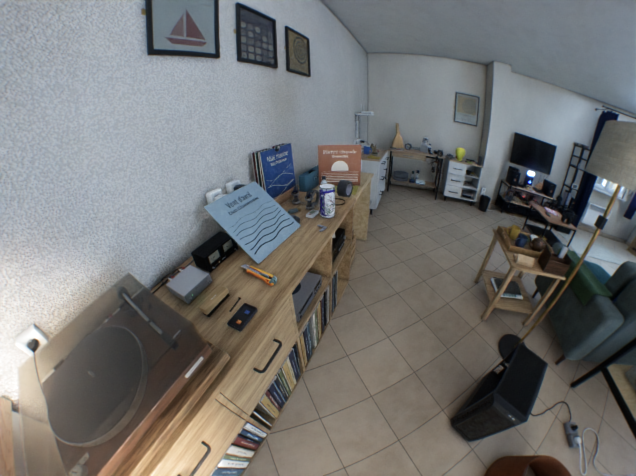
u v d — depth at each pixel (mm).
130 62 374
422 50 2285
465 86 2467
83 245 406
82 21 191
